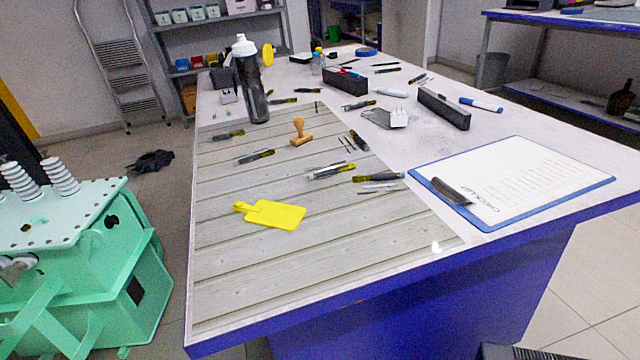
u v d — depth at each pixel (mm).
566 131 763
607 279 1258
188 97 2976
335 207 621
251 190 704
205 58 3175
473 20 3242
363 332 709
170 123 3195
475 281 742
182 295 1429
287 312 443
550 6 1992
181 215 1929
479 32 3208
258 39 3231
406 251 508
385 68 1374
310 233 568
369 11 4234
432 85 1132
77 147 3010
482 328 895
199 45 3100
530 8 2105
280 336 621
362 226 568
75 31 2759
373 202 620
